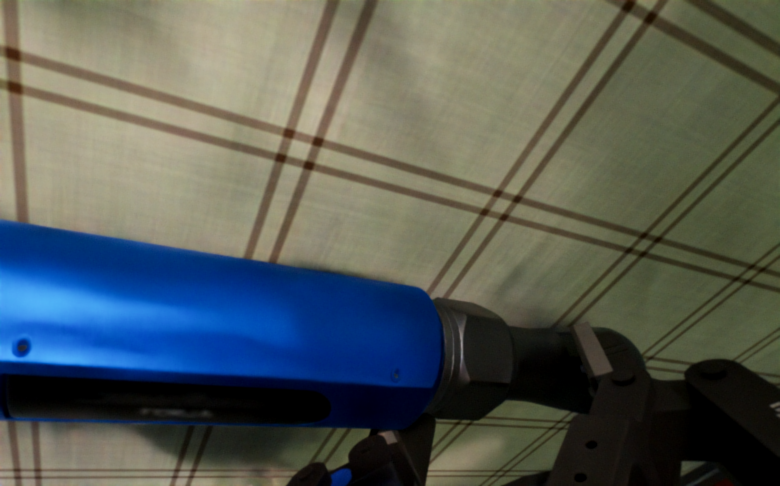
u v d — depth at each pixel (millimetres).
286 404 117
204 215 129
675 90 127
